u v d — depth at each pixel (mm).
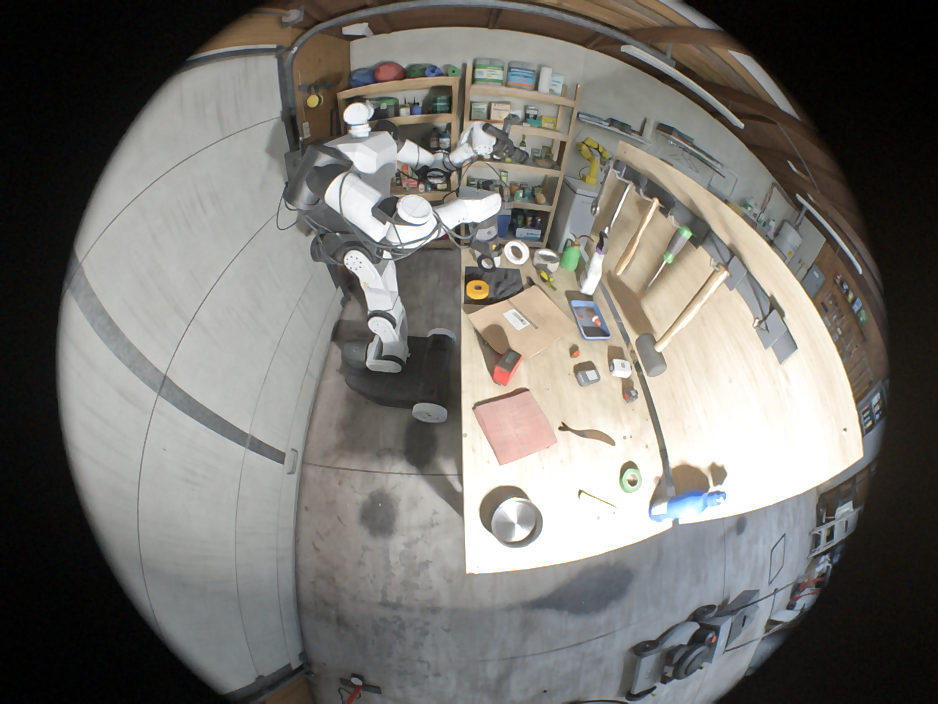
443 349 1575
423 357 1569
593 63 982
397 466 1362
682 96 930
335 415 1497
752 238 238
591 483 529
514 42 920
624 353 745
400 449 1418
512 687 591
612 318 827
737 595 612
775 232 1808
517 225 2397
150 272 289
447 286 2179
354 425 1474
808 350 147
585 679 566
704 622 529
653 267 579
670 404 535
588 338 738
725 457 331
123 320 202
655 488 512
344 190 405
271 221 916
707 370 412
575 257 902
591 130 1652
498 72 1082
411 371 1511
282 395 1165
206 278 577
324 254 786
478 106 1429
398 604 920
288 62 383
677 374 514
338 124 1289
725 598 654
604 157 1701
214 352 666
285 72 437
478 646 792
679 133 1220
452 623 878
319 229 1448
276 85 450
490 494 515
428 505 1255
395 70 955
